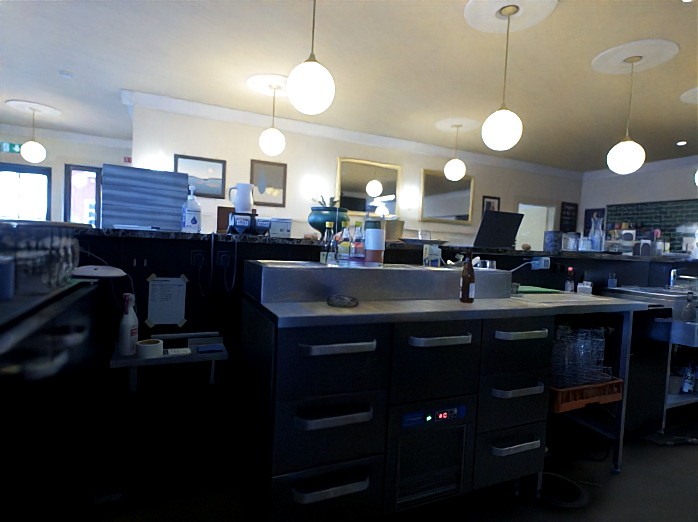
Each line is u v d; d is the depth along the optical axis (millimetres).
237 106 4917
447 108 4631
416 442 1532
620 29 2853
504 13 2680
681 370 3047
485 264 2269
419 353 1463
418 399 1474
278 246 1942
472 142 6046
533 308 1687
